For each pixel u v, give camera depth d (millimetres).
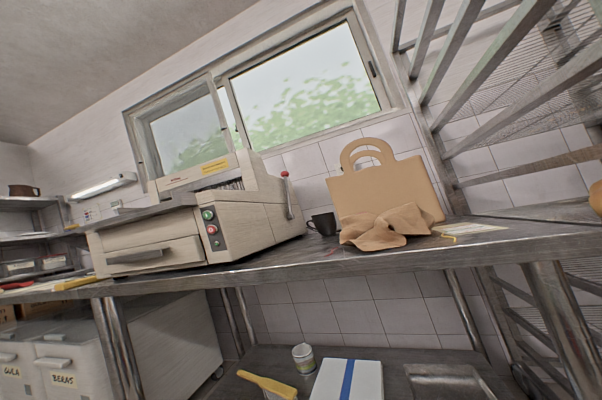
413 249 300
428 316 859
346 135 947
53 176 1798
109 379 630
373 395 624
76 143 1667
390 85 895
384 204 576
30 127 1699
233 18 1135
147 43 1188
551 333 281
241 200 553
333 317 995
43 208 1871
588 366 259
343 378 708
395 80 882
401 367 734
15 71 1207
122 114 1468
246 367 891
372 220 437
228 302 1122
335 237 644
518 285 758
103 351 633
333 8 991
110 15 1016
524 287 752
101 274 603
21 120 1602
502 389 588
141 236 540
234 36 1136
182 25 1126
